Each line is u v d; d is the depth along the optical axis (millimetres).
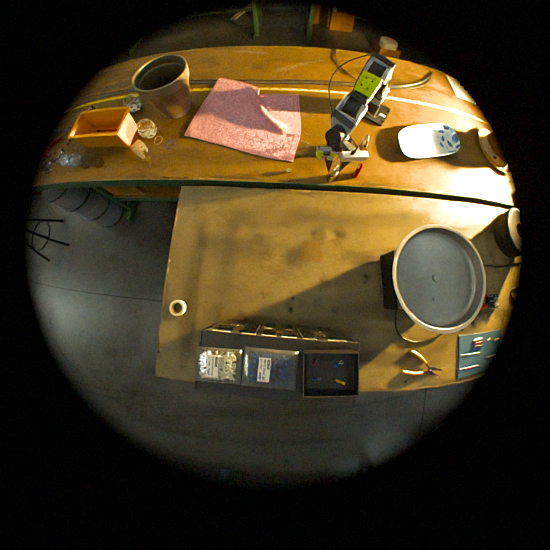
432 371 705
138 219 1802
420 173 889
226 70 1049
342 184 880
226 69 1051
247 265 809
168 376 721
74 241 1769
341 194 869
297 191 876
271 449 1379
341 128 650
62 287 1672
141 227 1785
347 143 711
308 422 1423
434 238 658
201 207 867
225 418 1438
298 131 939
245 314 769
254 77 1031
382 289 770
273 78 1027
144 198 1534
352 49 2273
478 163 903
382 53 2201
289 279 795
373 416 1418
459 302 609
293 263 808
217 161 915
